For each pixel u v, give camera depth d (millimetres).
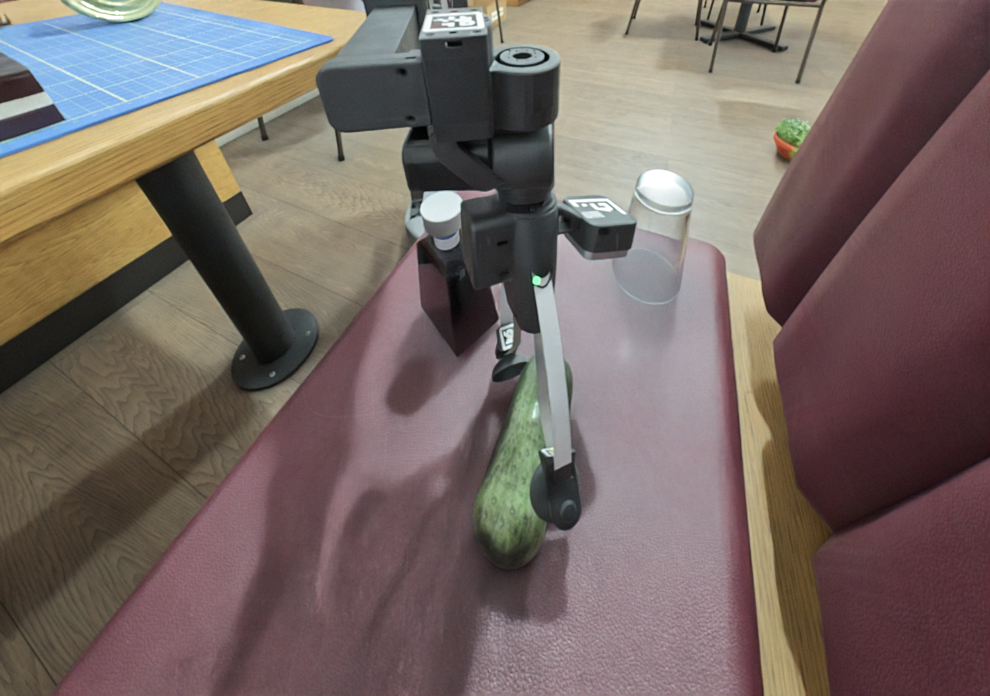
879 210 266
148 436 693
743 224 1119
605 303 447
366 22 241
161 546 573
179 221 586
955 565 162
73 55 382
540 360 273
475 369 387
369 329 423
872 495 233
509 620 250
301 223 1152
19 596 533
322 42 405
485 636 244
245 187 1305
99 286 871
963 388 185
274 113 1727
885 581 191
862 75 331
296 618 251
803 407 293
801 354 314
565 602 256
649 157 1418
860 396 238
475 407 357
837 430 251
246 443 681
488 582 264
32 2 622
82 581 544
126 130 256
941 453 198
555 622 249
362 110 179
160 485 634
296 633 246
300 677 232
